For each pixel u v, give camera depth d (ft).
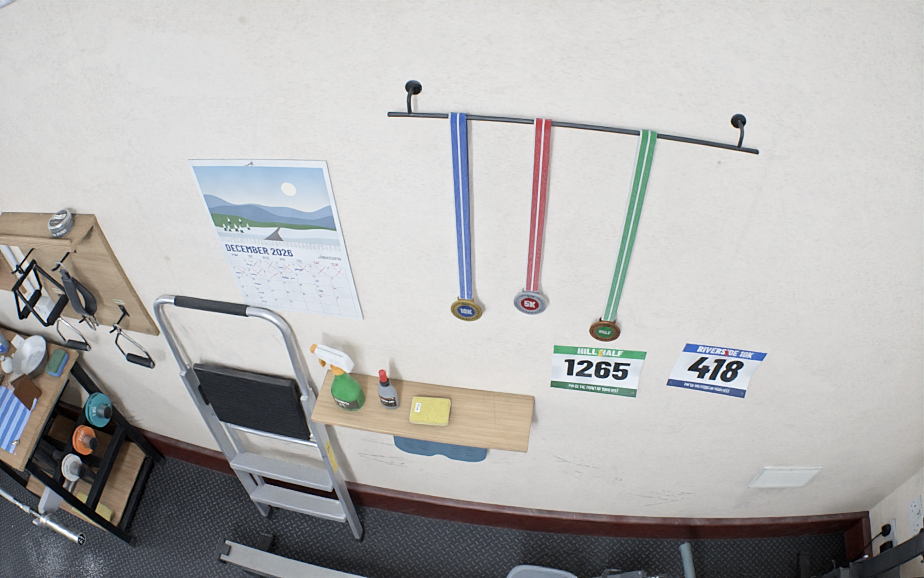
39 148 3.207
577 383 4.180
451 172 2.965
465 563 6.466
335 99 2.715
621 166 2.753
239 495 7.063
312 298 3.942
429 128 2.776
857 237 2.727
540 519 6.338
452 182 2.856
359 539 6.549
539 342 3.925
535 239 3.064
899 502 5.035
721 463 4.943
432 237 3.343
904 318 3.105
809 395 3.932
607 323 3.496
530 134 2.710
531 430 4.883
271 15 2.372
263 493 6.325
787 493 5.379
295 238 3.508
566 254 3.270
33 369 4.864
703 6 2.026
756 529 6.050
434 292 3.707
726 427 4.433
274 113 2.822
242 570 6.305
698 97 2.370
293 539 6.660
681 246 3.068
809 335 3.417
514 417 4.310
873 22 1.795
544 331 3.826
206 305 4.155
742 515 5.949
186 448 6.888
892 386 3.687
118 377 5.863
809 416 4.157
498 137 2.754
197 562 6.320
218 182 3.240
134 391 6.053
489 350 4.085
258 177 3.165
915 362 3.418
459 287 3.459
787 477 4.994
